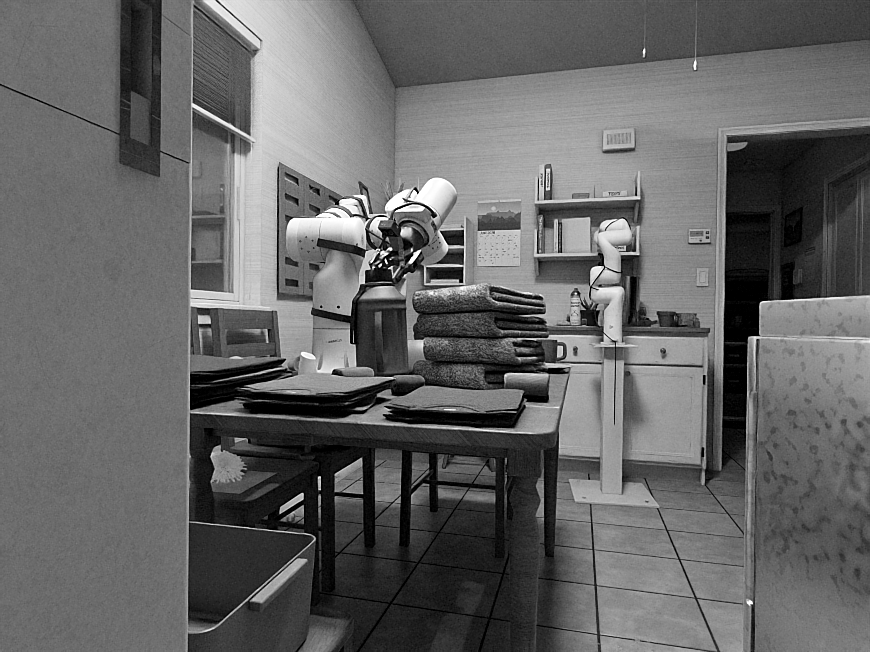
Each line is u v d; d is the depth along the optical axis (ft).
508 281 12.719
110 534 0.864
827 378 4.002
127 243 0.888
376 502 9.243
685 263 11.756
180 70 0.999
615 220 9.904
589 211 12.252
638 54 11.722
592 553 7.290
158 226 0.952
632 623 5.579
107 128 0.847
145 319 0.927
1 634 0.702
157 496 0.959
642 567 6.879
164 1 0.958
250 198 7.897
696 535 7.959
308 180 9.069
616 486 9.724
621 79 12.066
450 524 8.272
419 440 2.762
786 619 4.362
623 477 10.963
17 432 0.718
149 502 0.941
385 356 4.231
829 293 14.471
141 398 0.921
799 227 16.203
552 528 7.136
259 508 4.813
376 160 12.221
